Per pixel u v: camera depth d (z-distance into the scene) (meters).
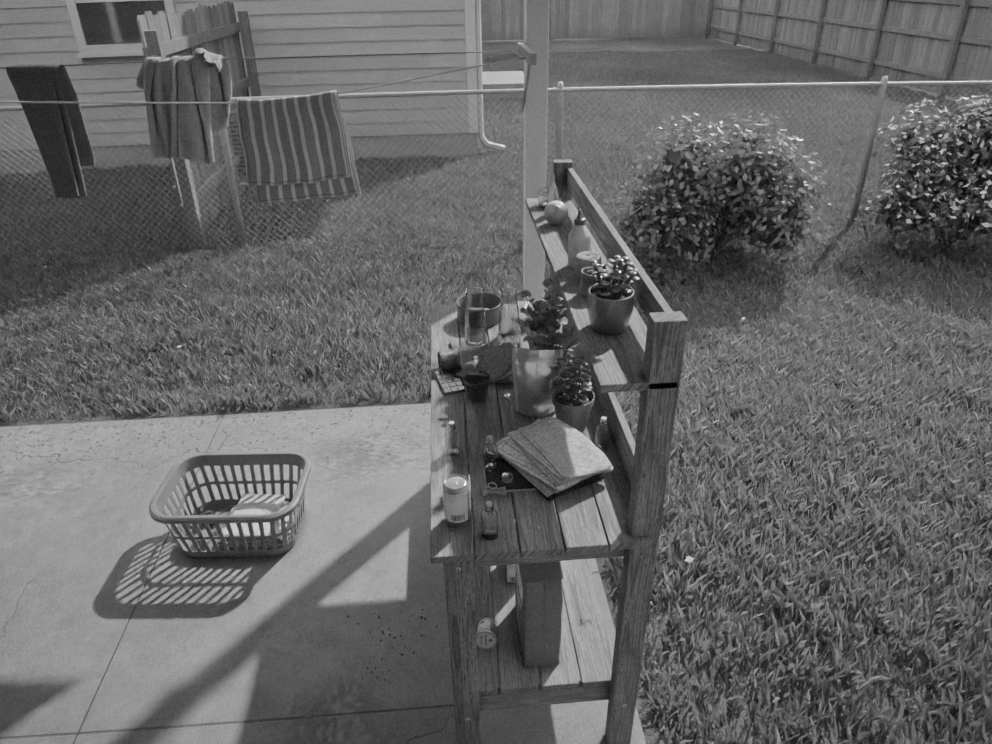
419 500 3.078
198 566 2.746
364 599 2.595
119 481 3.213
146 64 2.638
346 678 2.303
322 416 3.666
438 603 2.575
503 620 2.196
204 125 2.739
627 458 1.863
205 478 2.984
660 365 1.435
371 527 2.932
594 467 1.805
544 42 2.779
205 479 2.986
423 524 2.944
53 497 3.117
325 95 2.530
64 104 2.683
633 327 1.675
